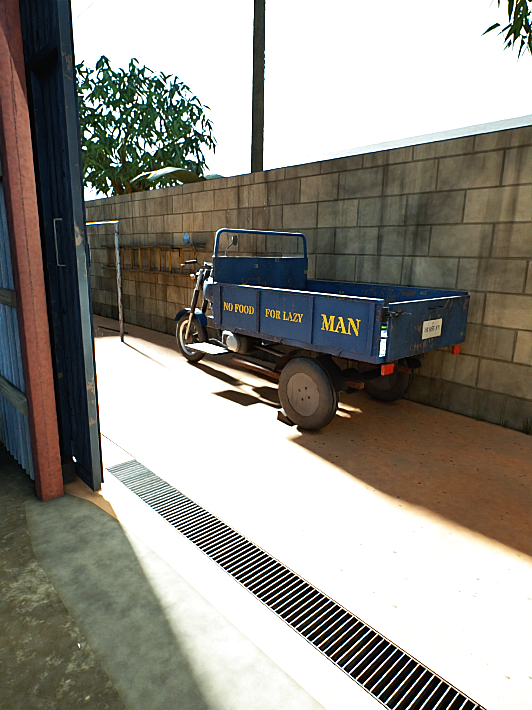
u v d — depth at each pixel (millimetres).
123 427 3054
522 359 3069
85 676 1271
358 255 3922
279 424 3170
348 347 2653
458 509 2153
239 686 1251
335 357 4268
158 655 1341
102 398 3637
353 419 3298
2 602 1529
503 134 2958
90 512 2060
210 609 1517
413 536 1938
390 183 3599
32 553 1777
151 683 1254
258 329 3202
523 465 2626
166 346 5660
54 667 1296
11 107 1765
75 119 1820
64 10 1724
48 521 1985
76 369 2262
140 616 1482
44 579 1639
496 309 3145
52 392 2074
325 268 4204
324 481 2390
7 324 2265
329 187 4039
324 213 4122
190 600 1554
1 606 1512
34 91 2030
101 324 7200
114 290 7566
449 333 3012
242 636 1414
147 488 2303
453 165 3221
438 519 2068
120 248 7189
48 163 2142
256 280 3810
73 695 1216
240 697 1220
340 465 2575
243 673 1290
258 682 1264
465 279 3272
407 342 2653
